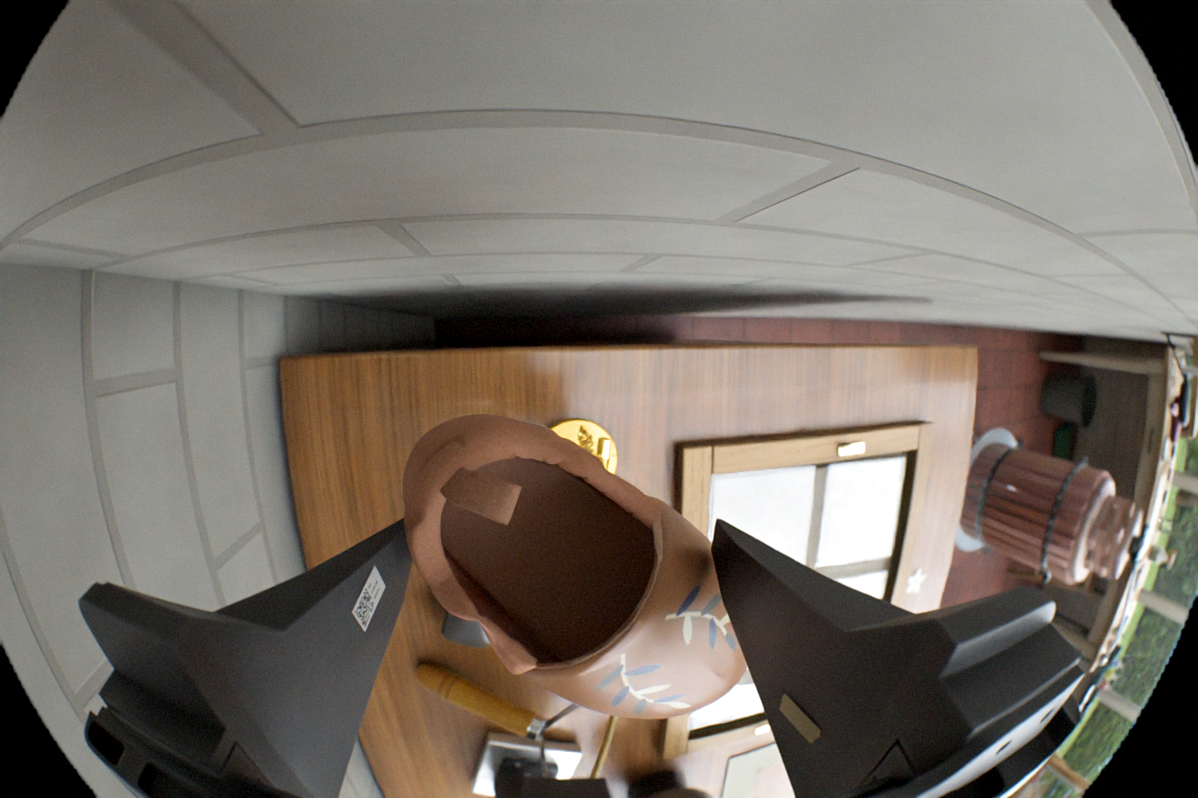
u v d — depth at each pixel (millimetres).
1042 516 923
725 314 1168
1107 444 1451
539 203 134
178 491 189
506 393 343
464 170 101
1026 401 1551
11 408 72
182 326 201
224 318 247
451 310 755
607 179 112
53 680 54
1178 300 131
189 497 199
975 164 74
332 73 51
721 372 368
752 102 67
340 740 71
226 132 60
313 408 321
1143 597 943
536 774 339
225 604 215
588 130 82
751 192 119
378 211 129
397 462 335
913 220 129
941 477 423
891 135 71
